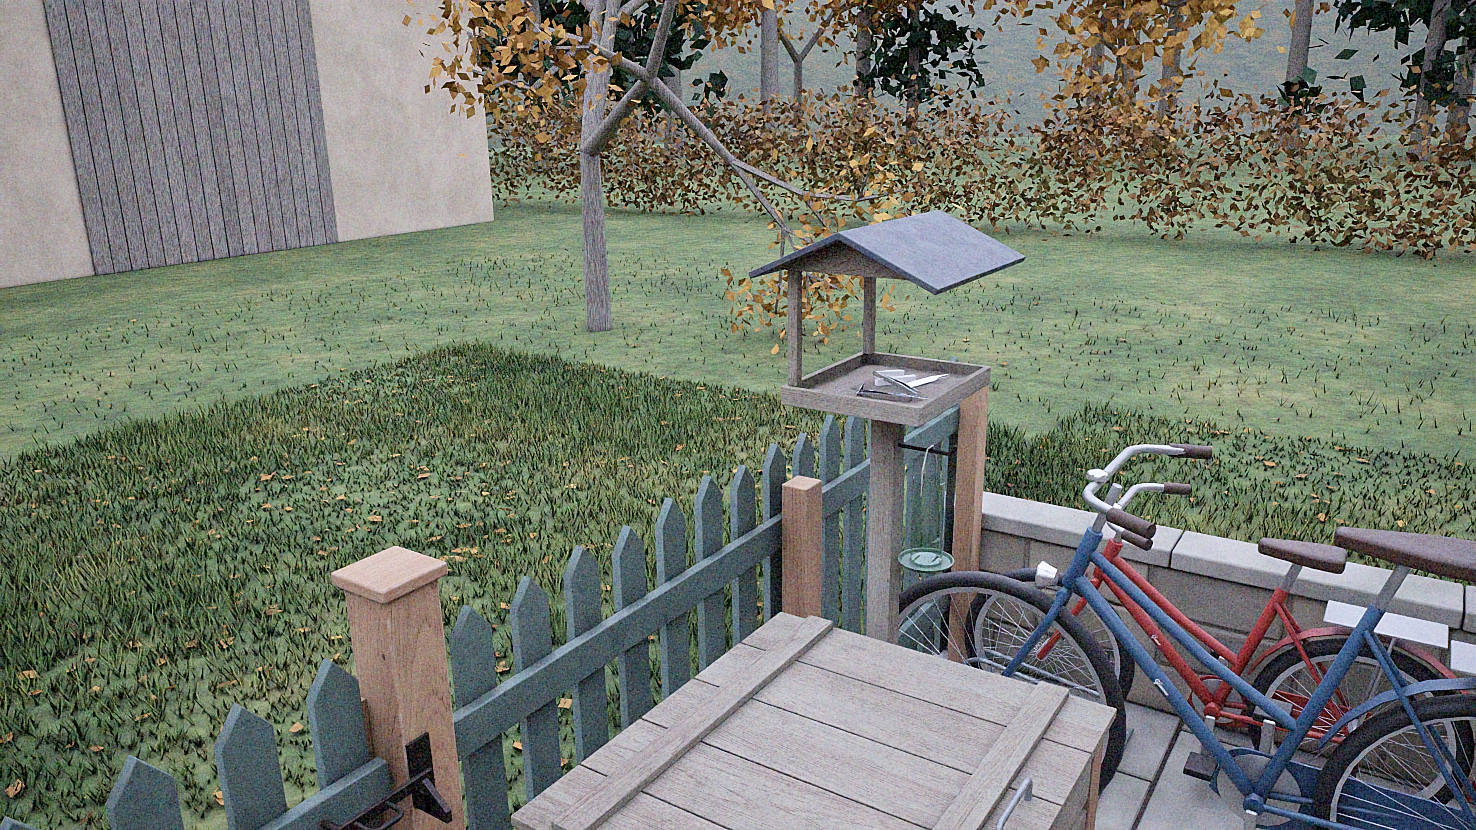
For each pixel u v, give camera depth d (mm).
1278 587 2560
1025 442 5403
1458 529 4249
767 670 1769
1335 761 2124
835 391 1975
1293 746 2172
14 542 4224
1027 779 1436
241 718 1267
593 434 5602
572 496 4709
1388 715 2057
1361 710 2088
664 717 1667
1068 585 2365
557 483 4897
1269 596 2810
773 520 2261
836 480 2494
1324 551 2481
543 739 1748
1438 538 1986
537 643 1699
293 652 3445
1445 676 2387
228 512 4661
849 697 1714
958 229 1995
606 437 5548
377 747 1471
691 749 1583
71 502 4776
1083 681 3178
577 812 1421
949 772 1519
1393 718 2046
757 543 2200
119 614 3709
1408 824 2132
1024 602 2443
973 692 1723
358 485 4993
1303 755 2618
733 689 1714
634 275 10950
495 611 3746
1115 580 2307
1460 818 2075
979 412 3035
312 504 4711
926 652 3208
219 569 4092
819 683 1757
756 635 1919
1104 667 2365
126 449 5435
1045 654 2892
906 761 1546
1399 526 4230
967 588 2518
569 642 1761
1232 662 2659
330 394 6488
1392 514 4461
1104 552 2781
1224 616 2891
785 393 1926
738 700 1683
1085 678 3171
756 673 1761
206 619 3690
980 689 1731
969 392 1969
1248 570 2809
